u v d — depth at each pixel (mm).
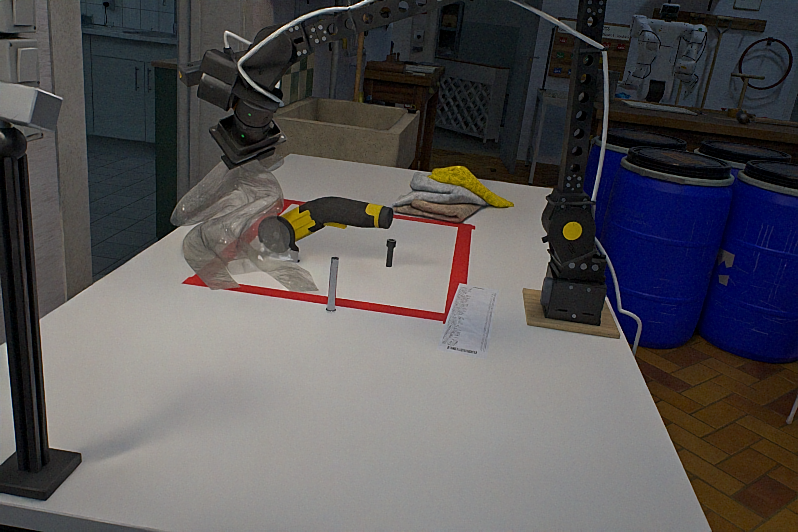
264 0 2380
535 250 1494
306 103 2934
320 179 1885
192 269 1177
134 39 4849
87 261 1502
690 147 3722
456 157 6685
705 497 2041
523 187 2074
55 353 866
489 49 10246
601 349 1056
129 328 951
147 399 793
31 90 508
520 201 1902
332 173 1969
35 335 604
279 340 966
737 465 2218
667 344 2974
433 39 6670
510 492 707
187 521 618
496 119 7687
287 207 1593
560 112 6745
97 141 5197
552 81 6662
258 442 739
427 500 681
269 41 943
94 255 3295
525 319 1133
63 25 1287
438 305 1148
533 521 669
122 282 1093
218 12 2179
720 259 3024
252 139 1082
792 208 2757
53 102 522
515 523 664
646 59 4888
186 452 710
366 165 2121
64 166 1356
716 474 2158
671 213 2771
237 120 1058
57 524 615
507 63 10276
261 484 676
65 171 1362
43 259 1343
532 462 760
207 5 2176
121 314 988
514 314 1147
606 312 1177
